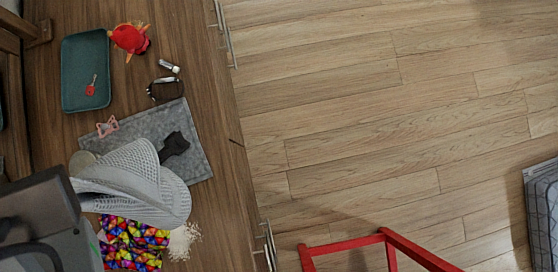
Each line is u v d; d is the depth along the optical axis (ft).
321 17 5.781
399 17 5.795
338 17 5.784
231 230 2.781
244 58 5.729
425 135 5.674
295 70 5.723
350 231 5.571
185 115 2.819
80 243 0.986
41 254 0.954
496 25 5.811
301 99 5.695
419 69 5.741
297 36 5.758
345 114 5.685
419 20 5.796
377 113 5.690
